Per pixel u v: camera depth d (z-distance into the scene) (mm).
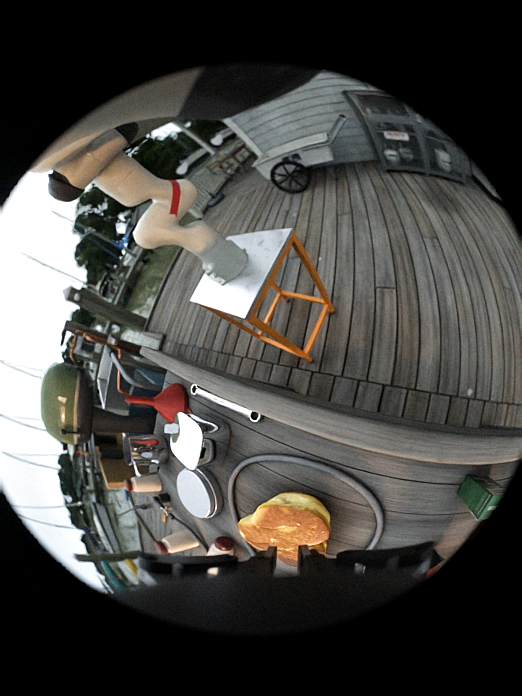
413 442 82
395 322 805
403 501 111
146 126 968
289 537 136
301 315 1190
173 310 2435
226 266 579
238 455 276
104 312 2337
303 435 227
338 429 121
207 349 1697
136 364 941
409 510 98
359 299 971
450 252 568
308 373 1053
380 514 116
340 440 117
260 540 155
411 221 778
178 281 2689
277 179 2034
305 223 1411
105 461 516
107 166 128
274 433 252
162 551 176
